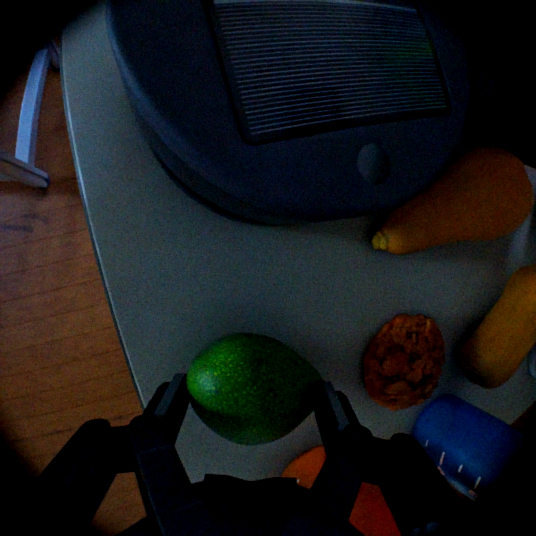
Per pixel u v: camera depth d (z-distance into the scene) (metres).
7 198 0.703
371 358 0.198
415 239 0.175
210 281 0.169
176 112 0.075
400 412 0.228
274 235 0.178
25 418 0.763
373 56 0.092
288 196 0.087
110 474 0.097
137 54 0.070
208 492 0.079
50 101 0.709
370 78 0.092
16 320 0.740
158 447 0.093
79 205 0.768
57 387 0.791
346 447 0.100
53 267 0.762
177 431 0.128
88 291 0.798
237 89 0.079
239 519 0.071
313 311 0.192
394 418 0.226
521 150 0.186
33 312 0.754
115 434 0.102
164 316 0.163
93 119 0.140
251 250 0.174
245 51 0.078
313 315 0.192
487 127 0.191
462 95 0.106
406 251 0.182
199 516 0.063
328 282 0.193
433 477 0.084
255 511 0.074
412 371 0.195
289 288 0.185
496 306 0.232
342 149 0.091
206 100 0.077
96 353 0.820
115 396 0.848
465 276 0.235
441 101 0.103
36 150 0.714
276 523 0.070
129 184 0.150
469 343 0.226
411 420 0.233
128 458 0.099
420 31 0.097
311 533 0.060
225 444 0.182
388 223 0.183
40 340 0.766
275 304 0.183
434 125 0.102
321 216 0.093
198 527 0.060
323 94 0.087
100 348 0.822
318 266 0.190
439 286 0.226
